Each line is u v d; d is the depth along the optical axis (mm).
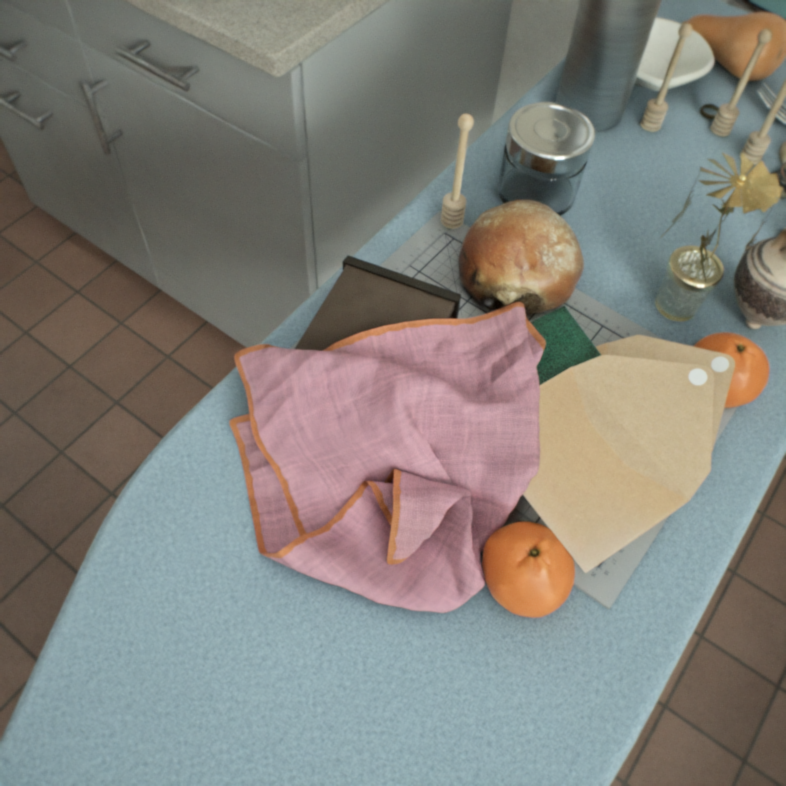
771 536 1491
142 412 1606
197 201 1280
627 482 495
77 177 1525
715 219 693
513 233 588
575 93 728
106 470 1529
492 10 1253
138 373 1659
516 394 515
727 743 1280
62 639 472
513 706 459
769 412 580
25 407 1604
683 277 584
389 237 668
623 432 514
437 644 478
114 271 1816
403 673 468
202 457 546
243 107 1020
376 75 1069
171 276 1570
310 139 1020
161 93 1121
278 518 520
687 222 690
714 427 530
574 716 457
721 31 793
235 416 565
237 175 1146
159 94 1126
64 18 1145
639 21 655
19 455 1541
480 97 1398
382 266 646
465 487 511
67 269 1816
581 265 606
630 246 671
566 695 463
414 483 502
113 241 1638
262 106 993
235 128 1065
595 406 524
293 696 459
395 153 1241
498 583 466
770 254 562
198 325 1735
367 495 523
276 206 1138
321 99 991
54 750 437
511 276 588
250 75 964
